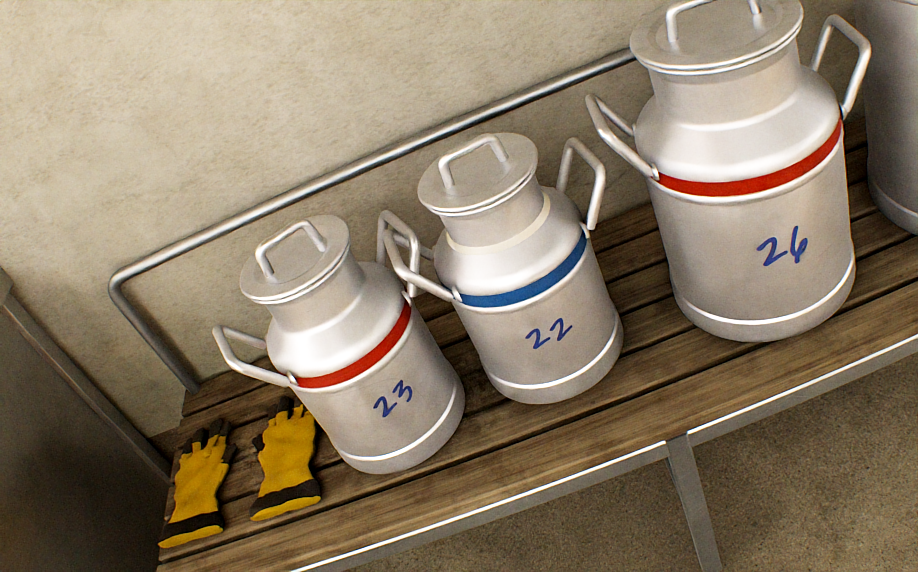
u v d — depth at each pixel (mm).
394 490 1151
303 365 1045
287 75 1206
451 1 1168
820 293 1036
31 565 1153
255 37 1161
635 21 1222
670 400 1078
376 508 1138
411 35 1194
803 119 896
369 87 1238
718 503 1415
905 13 884
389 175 1340
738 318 1076
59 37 1108
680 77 893
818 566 1243
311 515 1195
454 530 1127
